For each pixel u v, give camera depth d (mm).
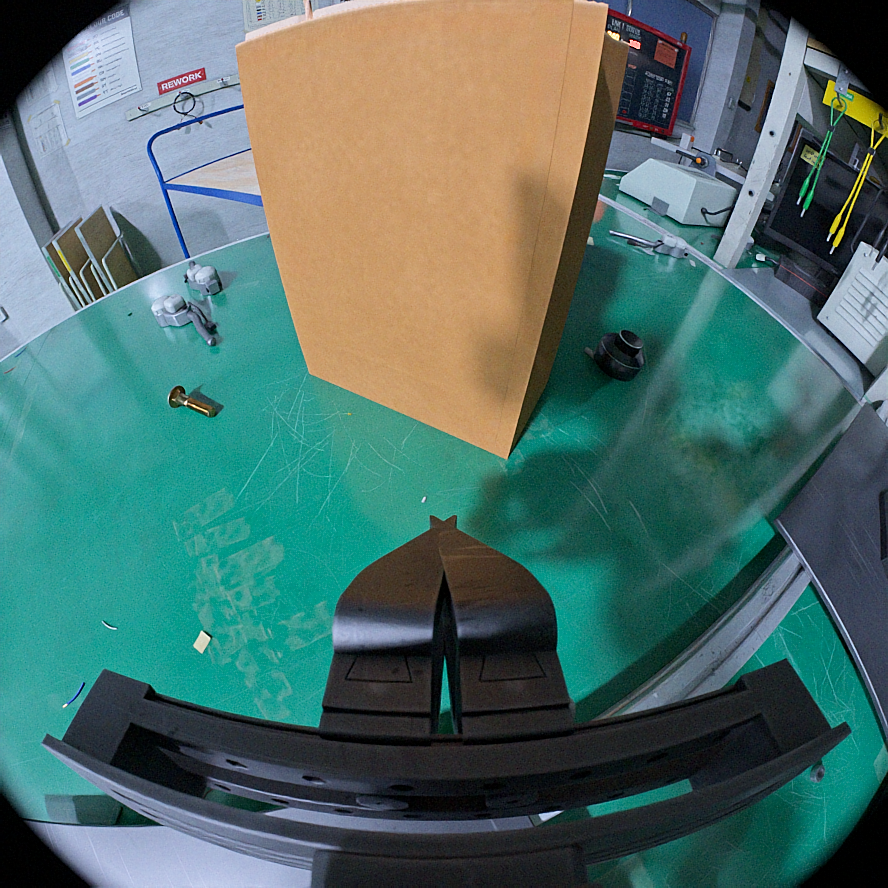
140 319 414
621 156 2612
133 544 234
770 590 196
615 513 266
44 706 144
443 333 224
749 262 623
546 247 153
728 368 377
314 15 96
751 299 504
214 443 293
